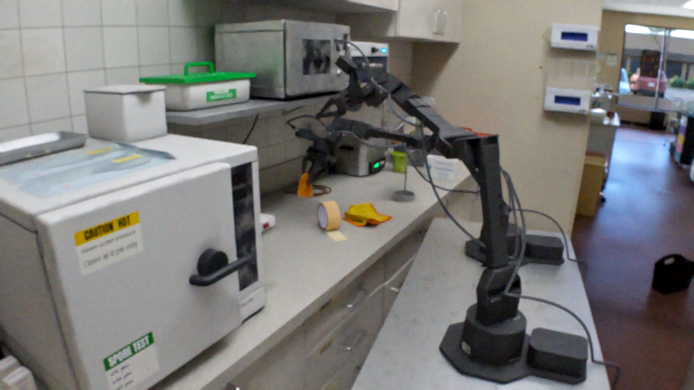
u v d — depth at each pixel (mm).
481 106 2635
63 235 505
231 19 1423
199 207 701
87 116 930
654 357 2098
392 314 1040
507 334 827
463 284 1178
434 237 1475
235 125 1535
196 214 698
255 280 922
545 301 815
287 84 1210
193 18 1288
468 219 2311
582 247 3448
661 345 2190
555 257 1289
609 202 4544
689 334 2262
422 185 1882
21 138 832
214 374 760
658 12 9046
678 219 4063
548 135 2482
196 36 1312
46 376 652
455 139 913
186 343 720
